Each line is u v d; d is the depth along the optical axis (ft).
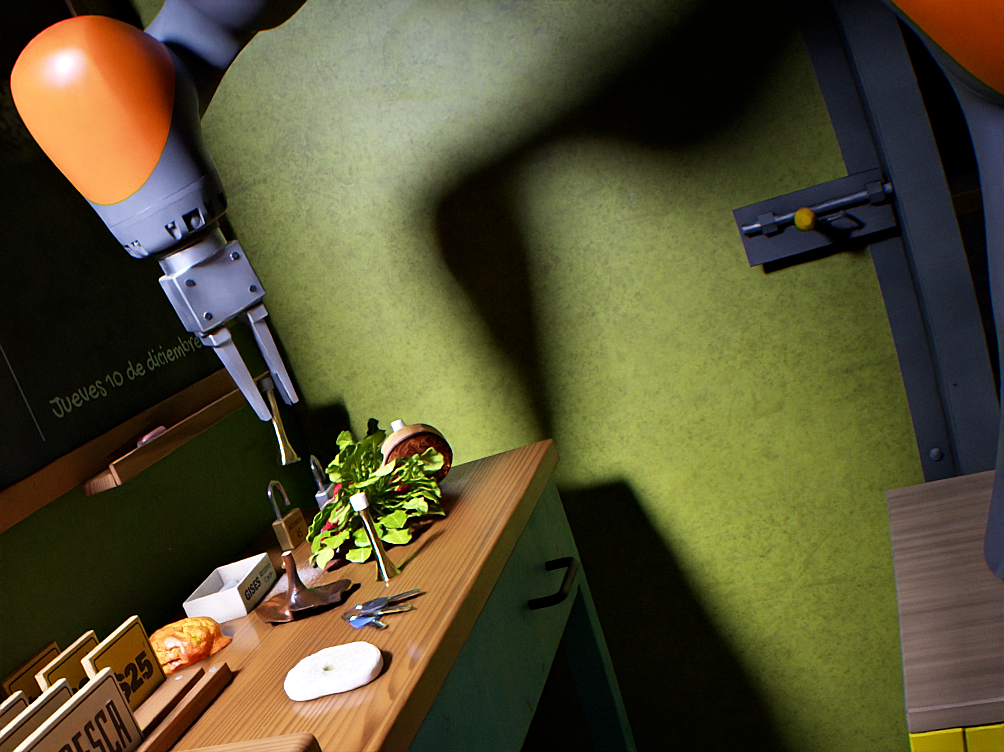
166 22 2.627
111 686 2.517
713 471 4.176
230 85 4.233
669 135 3.608
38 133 2.560
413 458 3.466
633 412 4.212
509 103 3.808
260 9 2.221
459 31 3.740
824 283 3.615
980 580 1.977
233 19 2.274
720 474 4.168
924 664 1.816
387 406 4.681
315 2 3.905
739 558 4.298
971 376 3.335
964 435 3.444
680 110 3.542
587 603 3.990
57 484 3.227
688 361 4.008
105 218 2.730
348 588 3.106
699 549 4.362
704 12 3.317
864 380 3.716
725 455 4.121
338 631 2.865
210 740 2.533
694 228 3.742
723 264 3.760
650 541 4.445
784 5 3.176
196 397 3.990
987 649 1.754
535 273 4.110
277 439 3.116
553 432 4.408
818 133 3.355
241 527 4.315
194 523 4.031
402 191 4.172
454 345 4.411
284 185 4.368
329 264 4.466
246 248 4.587
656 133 3.626
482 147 3.943
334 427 4.842
